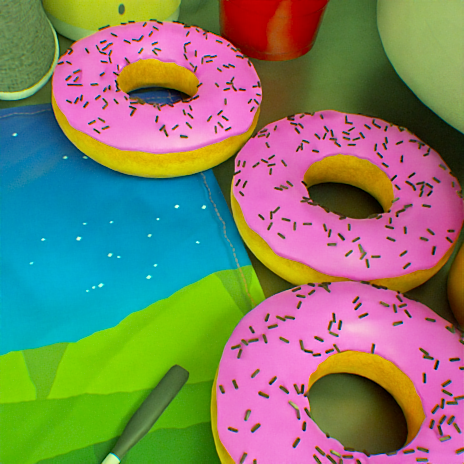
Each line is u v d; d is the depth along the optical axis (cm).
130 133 31.3
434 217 29.3
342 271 27.7
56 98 33.0
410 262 28.2
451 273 30.5
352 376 27.8
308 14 39.2
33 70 37.0
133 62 35.8
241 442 22.1
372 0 47.3
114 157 32.0
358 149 32.4
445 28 32.1
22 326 27.8
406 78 35.8
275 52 40.9
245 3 38.6
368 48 43.4
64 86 33.1
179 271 30.4
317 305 25.5
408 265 28.0
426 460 22.0
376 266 27.8
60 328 27.9
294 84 40.2
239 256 31.2
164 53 36.1
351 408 26.9
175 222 32.2
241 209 29.9
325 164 32.7
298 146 31.5
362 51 43.1
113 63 34.8
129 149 31.5
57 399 25.9
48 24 39.2
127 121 31.5
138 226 31.9
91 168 34.1
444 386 24.0
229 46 36.2
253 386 23.0
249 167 30.7
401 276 28.4
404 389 25.2
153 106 32.2
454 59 32.3
